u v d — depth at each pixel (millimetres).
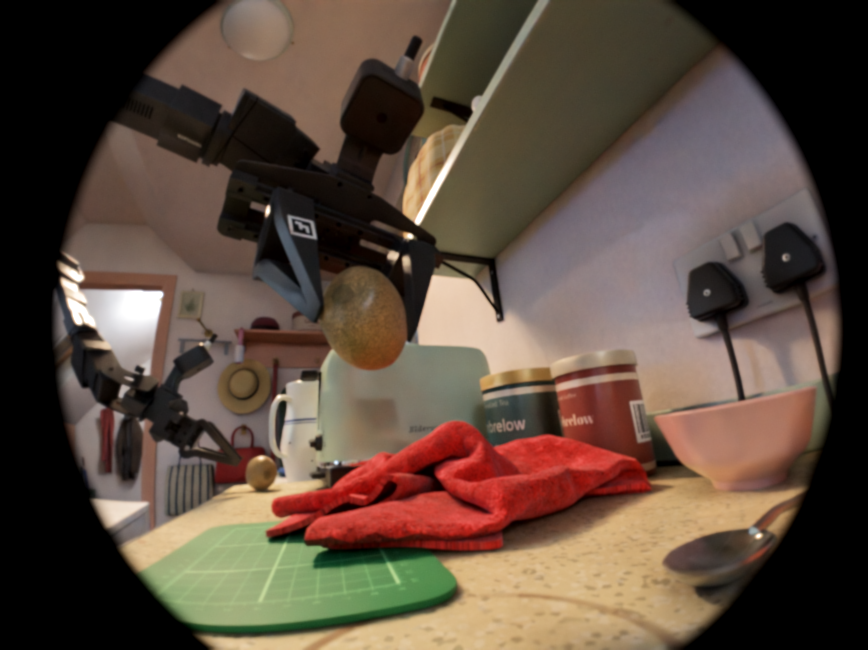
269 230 186
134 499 3686
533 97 371
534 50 317
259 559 153
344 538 154
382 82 200
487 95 374
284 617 94
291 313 2527
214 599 103
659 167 382
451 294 940
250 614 95
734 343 305
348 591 115
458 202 543
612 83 355
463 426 259
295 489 470
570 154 461
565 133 425
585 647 73
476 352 561
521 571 129
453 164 464
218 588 114
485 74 603
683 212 356
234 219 195
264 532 208
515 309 655
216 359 2230
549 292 566
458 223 597
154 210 1831
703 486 218
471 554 156
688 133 345
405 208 676
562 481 207
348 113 213
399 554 156
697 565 96
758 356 283
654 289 390
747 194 291
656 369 384
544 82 353
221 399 2128
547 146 445
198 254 2135
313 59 1091
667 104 367
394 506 185
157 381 442
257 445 2172
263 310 2454
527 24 301
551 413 401
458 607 104
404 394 477
